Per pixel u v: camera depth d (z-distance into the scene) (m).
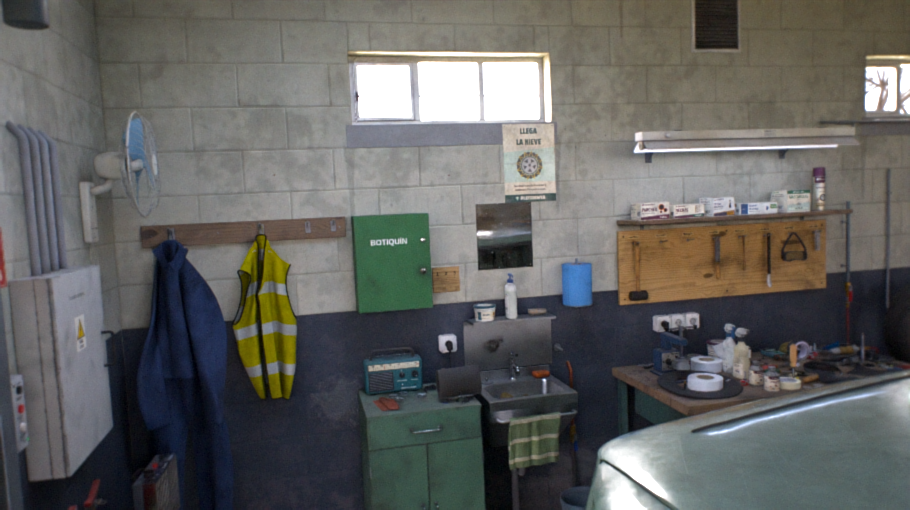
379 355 3.304
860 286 3.946
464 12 3.278
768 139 3.379
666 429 1.175
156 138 2.996
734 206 3.525
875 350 4.005
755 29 3.662
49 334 1.928
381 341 3.301
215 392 2.937
